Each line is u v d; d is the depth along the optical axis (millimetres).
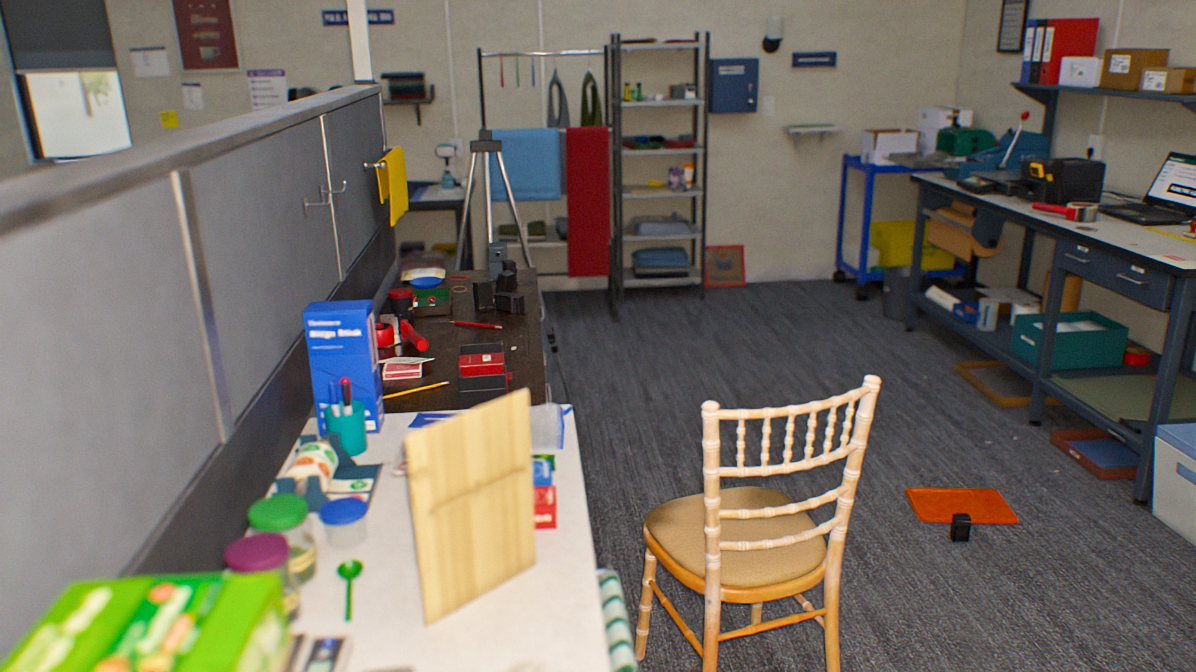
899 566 2699
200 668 681
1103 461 3294
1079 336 3586
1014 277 4961
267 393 1513
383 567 1258
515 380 2096
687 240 5698
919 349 4526
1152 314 3871
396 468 1534
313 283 1882
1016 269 4937
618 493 3167
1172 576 2620
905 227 5663
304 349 1771
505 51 5221
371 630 1124
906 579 2634
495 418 1133
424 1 5094
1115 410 3230
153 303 1081
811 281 5804
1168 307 2847
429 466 1071
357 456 1597
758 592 1854
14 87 5090
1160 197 3497
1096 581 2605
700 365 4374
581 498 1434
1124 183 4012
